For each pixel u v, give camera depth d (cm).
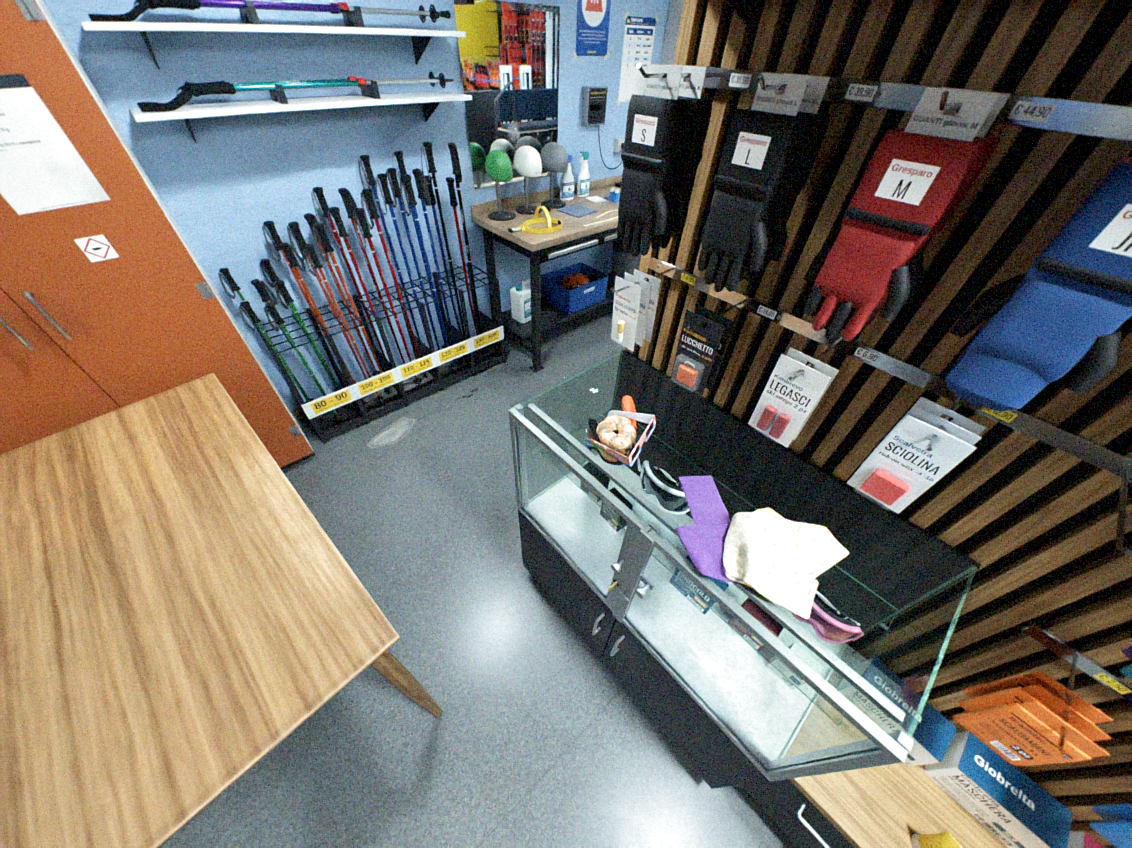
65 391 133.9
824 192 70.2
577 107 249.6
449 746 130.3
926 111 44.7
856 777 92.5
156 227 127.2
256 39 147.2
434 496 201.4
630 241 82.7
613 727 135.3
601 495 86.0
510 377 273.4
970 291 61.6
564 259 314.7
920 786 91.4
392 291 237.1
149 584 94.2
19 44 93.6
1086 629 67.5
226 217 169.8
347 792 121.3
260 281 178.0
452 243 245.4
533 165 227.5
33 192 107.2
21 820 64.7
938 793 90.5
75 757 71.0
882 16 54.1
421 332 265.8
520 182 252.7
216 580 95.5
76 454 122.2
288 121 166.0
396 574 171.8
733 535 73.9
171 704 77.4
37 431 134.5
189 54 138.7
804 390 70.2
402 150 199.8
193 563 98.4
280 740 74.6
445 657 149.3
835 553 75.0
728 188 62.7
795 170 60.4
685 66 67.5
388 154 196.8
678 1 245.8
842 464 88.4
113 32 125.7
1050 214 50.9
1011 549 70.9
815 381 67.8
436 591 167.0
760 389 98.0
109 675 80.5
